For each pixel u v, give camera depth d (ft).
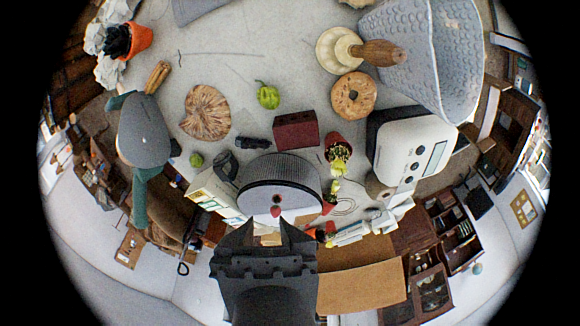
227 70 0.693
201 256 10.009
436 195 5.707
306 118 0.760
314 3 0.467
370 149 0.902
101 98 2.317
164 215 3.845
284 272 0.272
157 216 3.608
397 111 0.744
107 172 3.551
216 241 5.689
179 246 4.272
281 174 0.870
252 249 0.305
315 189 0.922
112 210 4.915
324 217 1.717
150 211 3.448
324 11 0.493
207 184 0.955
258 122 0.912
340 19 0.514
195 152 1.078
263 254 0.288
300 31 0.570
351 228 1.822
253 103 0.829
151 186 3.897
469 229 3.290
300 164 0.996
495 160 2.549
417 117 0.644
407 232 5.084
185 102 0.759
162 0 0.308
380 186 1.000
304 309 0.195
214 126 0.859
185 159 1.134
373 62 0.306
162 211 3.826
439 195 5.593
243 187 0.888
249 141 0.930
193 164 1.000
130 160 0.540
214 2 0.400
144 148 0.660
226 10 0.469
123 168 5.125
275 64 0.685
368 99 0.703
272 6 0.480
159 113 0.792
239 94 0.790
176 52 0.574
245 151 1.064
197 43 0.566
